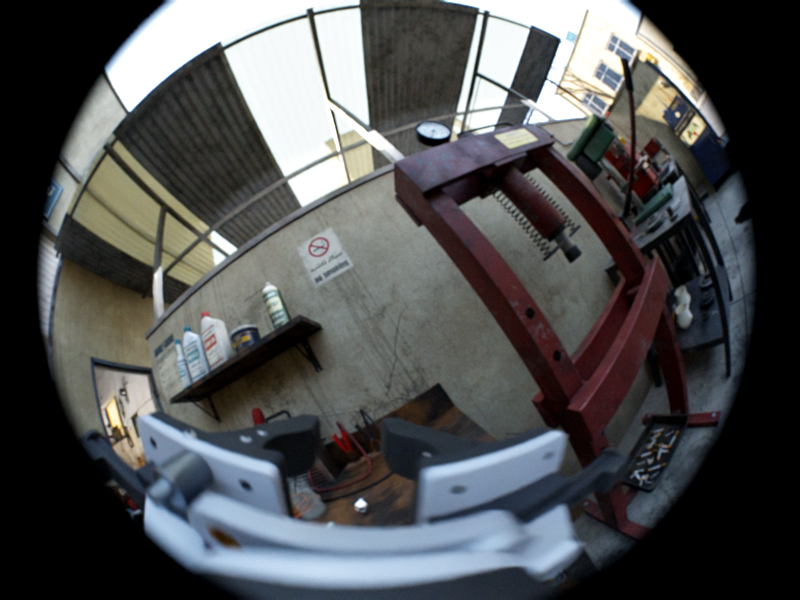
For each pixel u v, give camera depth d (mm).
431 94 1882
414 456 70
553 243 810
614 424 507
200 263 1957
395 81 1563
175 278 1787
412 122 2171
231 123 1084
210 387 526
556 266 772
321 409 605
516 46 1439
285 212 2322
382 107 1798
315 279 757
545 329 335
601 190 961
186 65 440
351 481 382
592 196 462
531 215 467
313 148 1823
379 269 770
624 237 411
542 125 1180
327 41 923
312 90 1272
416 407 579
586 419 233
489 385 629
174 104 607
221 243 1999
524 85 2195
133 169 659
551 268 769
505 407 598
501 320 406
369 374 649
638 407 507
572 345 658
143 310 1399
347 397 622
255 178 1678
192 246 1649
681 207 287
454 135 2721
